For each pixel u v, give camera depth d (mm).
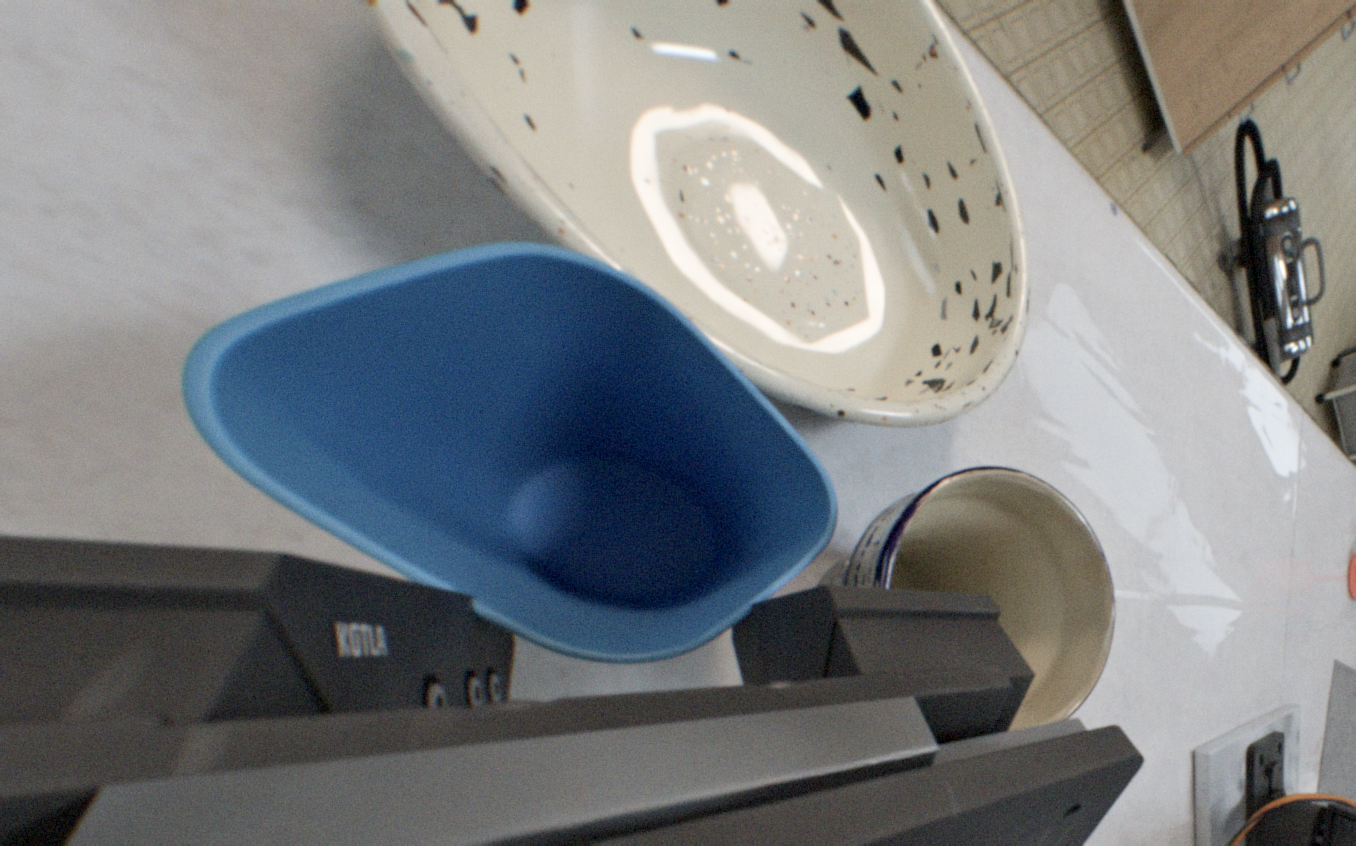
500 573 102
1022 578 177
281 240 109
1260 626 511
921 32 159
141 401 99
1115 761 60
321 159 111
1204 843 432
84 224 94
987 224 193
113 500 98
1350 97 2430
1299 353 1700
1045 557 169
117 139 96
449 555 88
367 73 115
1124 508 332
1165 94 1199
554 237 103
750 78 163
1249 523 473
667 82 150
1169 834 408
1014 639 183
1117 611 335
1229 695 470
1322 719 691
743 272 168
